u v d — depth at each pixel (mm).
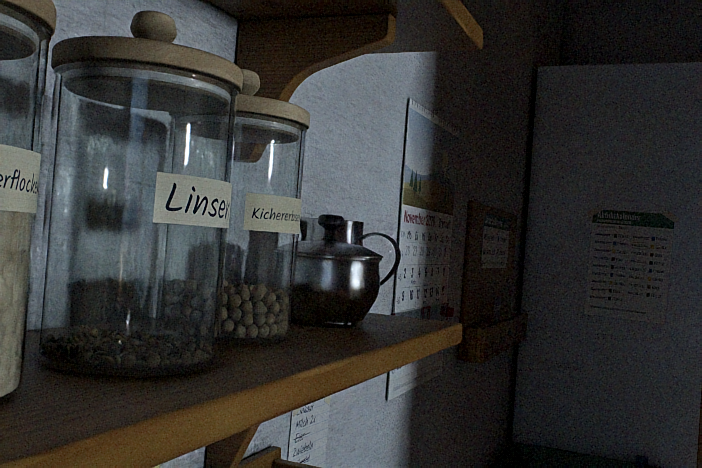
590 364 2031
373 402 1075
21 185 278
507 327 1708
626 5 2574
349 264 584
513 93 1893
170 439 286
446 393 1458
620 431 1994
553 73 2103
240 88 391
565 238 2071
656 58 2528
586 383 2033
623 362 1998
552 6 2398
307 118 500
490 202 1722
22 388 310
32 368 352
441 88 1295
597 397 2021
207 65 357
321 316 588
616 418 1999
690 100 1960
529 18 2034
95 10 511
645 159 1998
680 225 1957
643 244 1990
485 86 1602
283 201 481
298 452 850
